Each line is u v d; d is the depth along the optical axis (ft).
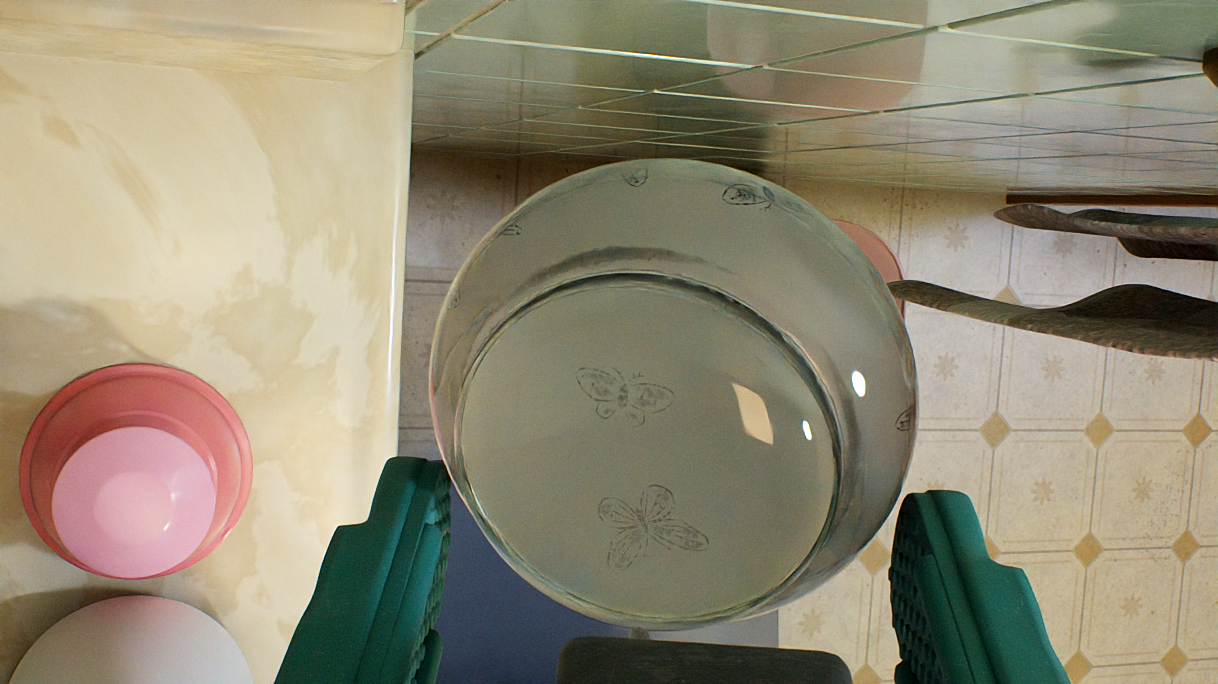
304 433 1.517
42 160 1.398
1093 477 5.275
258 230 1.477
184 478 1.314
